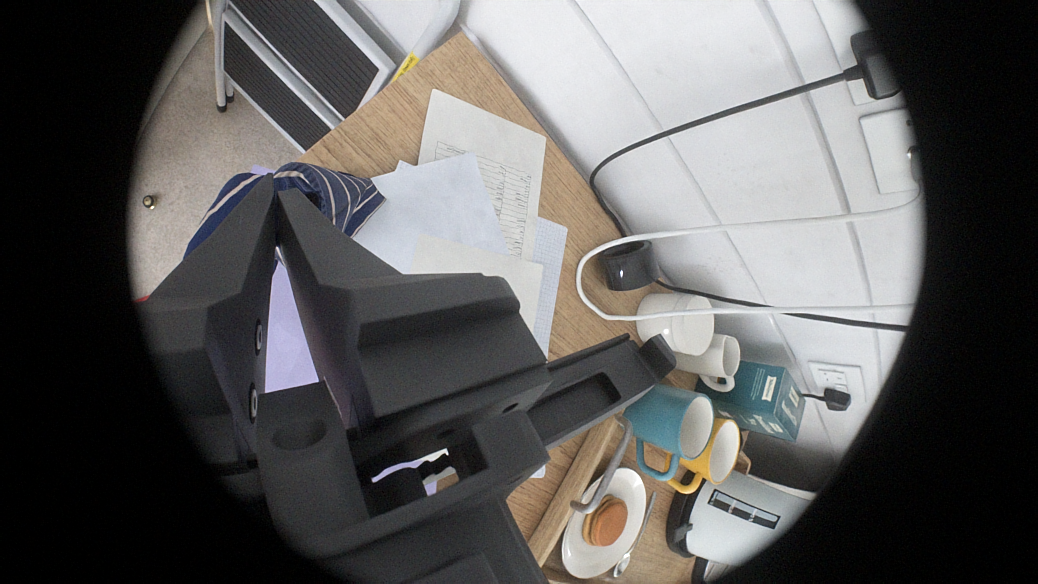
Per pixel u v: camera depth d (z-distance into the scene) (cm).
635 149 41.2
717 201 40.1
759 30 24.7
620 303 47.4
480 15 38.3
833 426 63.7
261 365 7.5
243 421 5.2
